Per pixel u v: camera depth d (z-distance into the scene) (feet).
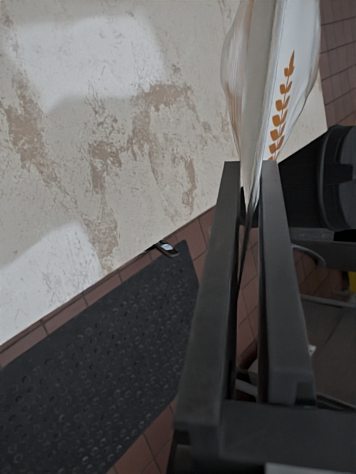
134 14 1.470
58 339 3.902
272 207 0.254
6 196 1.162
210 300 0.175
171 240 5.022
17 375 3.615
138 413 4.747
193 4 1.699
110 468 4.491
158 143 1.596
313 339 6.099
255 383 5.928
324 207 4.779
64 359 3.964
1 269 1.163
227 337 0.170
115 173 1.447
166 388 5.062
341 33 8.484
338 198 4.598
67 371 3.991
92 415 4.240
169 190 1.657
